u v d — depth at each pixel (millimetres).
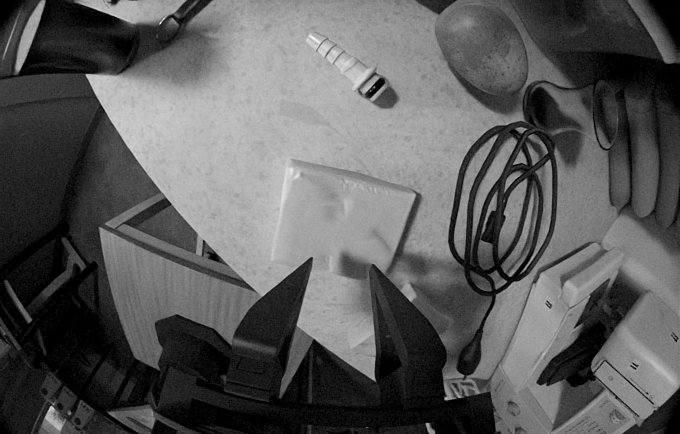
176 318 365
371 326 241
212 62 138
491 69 106
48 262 877
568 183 192
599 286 164
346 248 186
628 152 127
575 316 176
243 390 72
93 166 790
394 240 186
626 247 181
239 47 135
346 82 153
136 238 322
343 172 173
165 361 320
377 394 1712
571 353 200
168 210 935
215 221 195
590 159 178
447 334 279
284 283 119
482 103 159
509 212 205
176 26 117
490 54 98
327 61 146
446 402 77
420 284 235
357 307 244
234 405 68
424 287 238
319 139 171
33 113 252
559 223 216
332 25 133
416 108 163
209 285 343
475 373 351
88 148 744
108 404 1191
